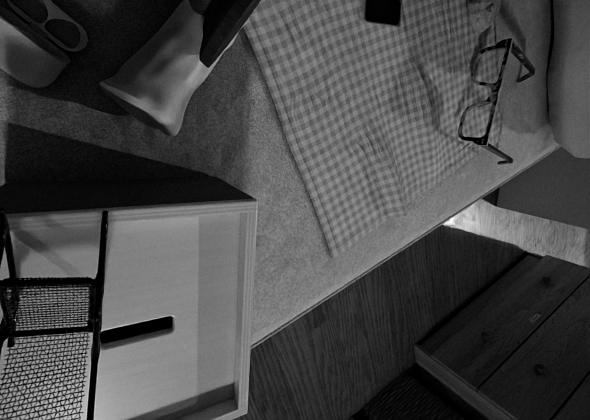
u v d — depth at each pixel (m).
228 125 0.303
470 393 1.310
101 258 0.165
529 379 1.251
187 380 0.246
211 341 0.249
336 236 0.393
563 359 1.285
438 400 1.385
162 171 0.283
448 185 0.483
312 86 0.334
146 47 0.227
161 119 0.218
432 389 1.543
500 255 1.754
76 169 0.253
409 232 0.464
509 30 0.474
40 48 0.206
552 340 1.365
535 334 1.407
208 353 0.250
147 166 0.277
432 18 0.394
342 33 0.338
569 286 1.582
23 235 0.178
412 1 0.374
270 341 1.111
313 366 1.238
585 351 1.291
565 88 0.526
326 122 0.352
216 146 0.302
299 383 1.221
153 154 0.277
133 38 0.253
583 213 1.327
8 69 0.209
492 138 0.507
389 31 0.367
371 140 0.381
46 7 0.216
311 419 1.296
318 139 0.351
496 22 0.456
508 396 1.216
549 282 1.633
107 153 0.260
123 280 0.208
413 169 0.433
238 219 0.238
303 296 0.393
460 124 0.439
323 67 0.336
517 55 0.433
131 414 0.230
